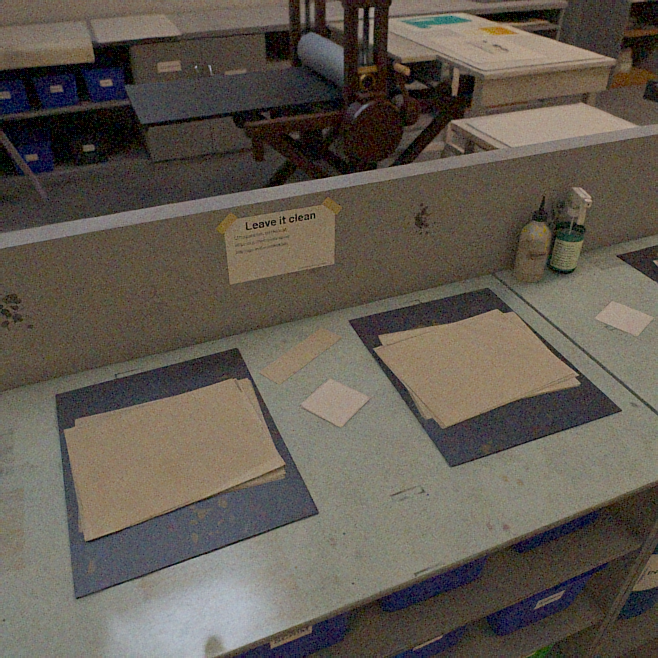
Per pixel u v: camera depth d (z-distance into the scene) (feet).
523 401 3.814
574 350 4.240
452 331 4.374
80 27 13.507
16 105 12.827
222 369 4.078
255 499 3.226
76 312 3.838
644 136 4.867
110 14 14.463
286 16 14.526
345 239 4.316
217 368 4.086
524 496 3.246
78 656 2.583
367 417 3.728
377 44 9.136
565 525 3.915
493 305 4.664
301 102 9.474
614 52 19.371
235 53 13.726
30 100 13.664
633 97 19.211
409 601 3.598
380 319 4.526
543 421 3.673
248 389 3.905
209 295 4.145
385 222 4.366
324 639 3.361
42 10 13.895
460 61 9.263
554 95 9.360
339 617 3.249
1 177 13.625
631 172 5.040
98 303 3.862
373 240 4.415
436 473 3.376
